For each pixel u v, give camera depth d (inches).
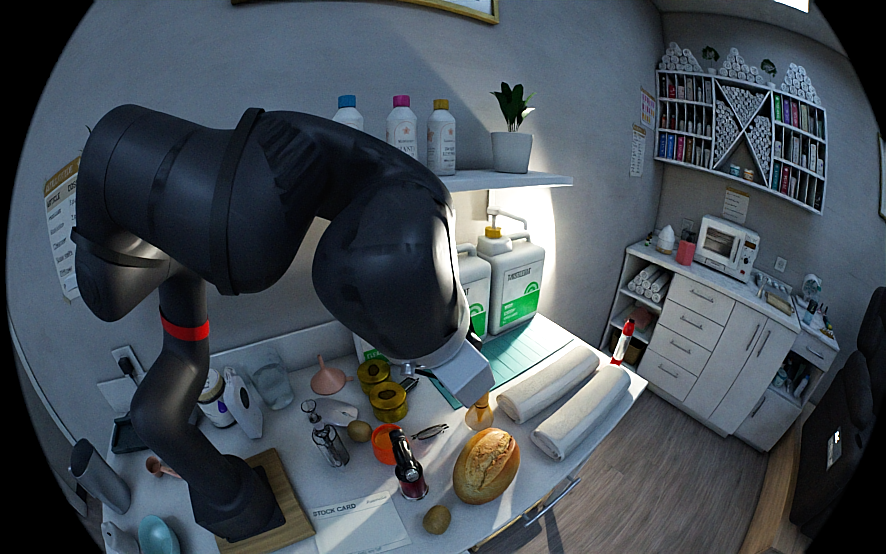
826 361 14.62
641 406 55.11
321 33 14.97
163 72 8.50
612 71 35.15
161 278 5.83
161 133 2.96
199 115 12.33
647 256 53.30
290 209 4.76
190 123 3.66
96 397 8.71
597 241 48.13
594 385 20.61
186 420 7.44
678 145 47.84
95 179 2.01
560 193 37.05
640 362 59.76
